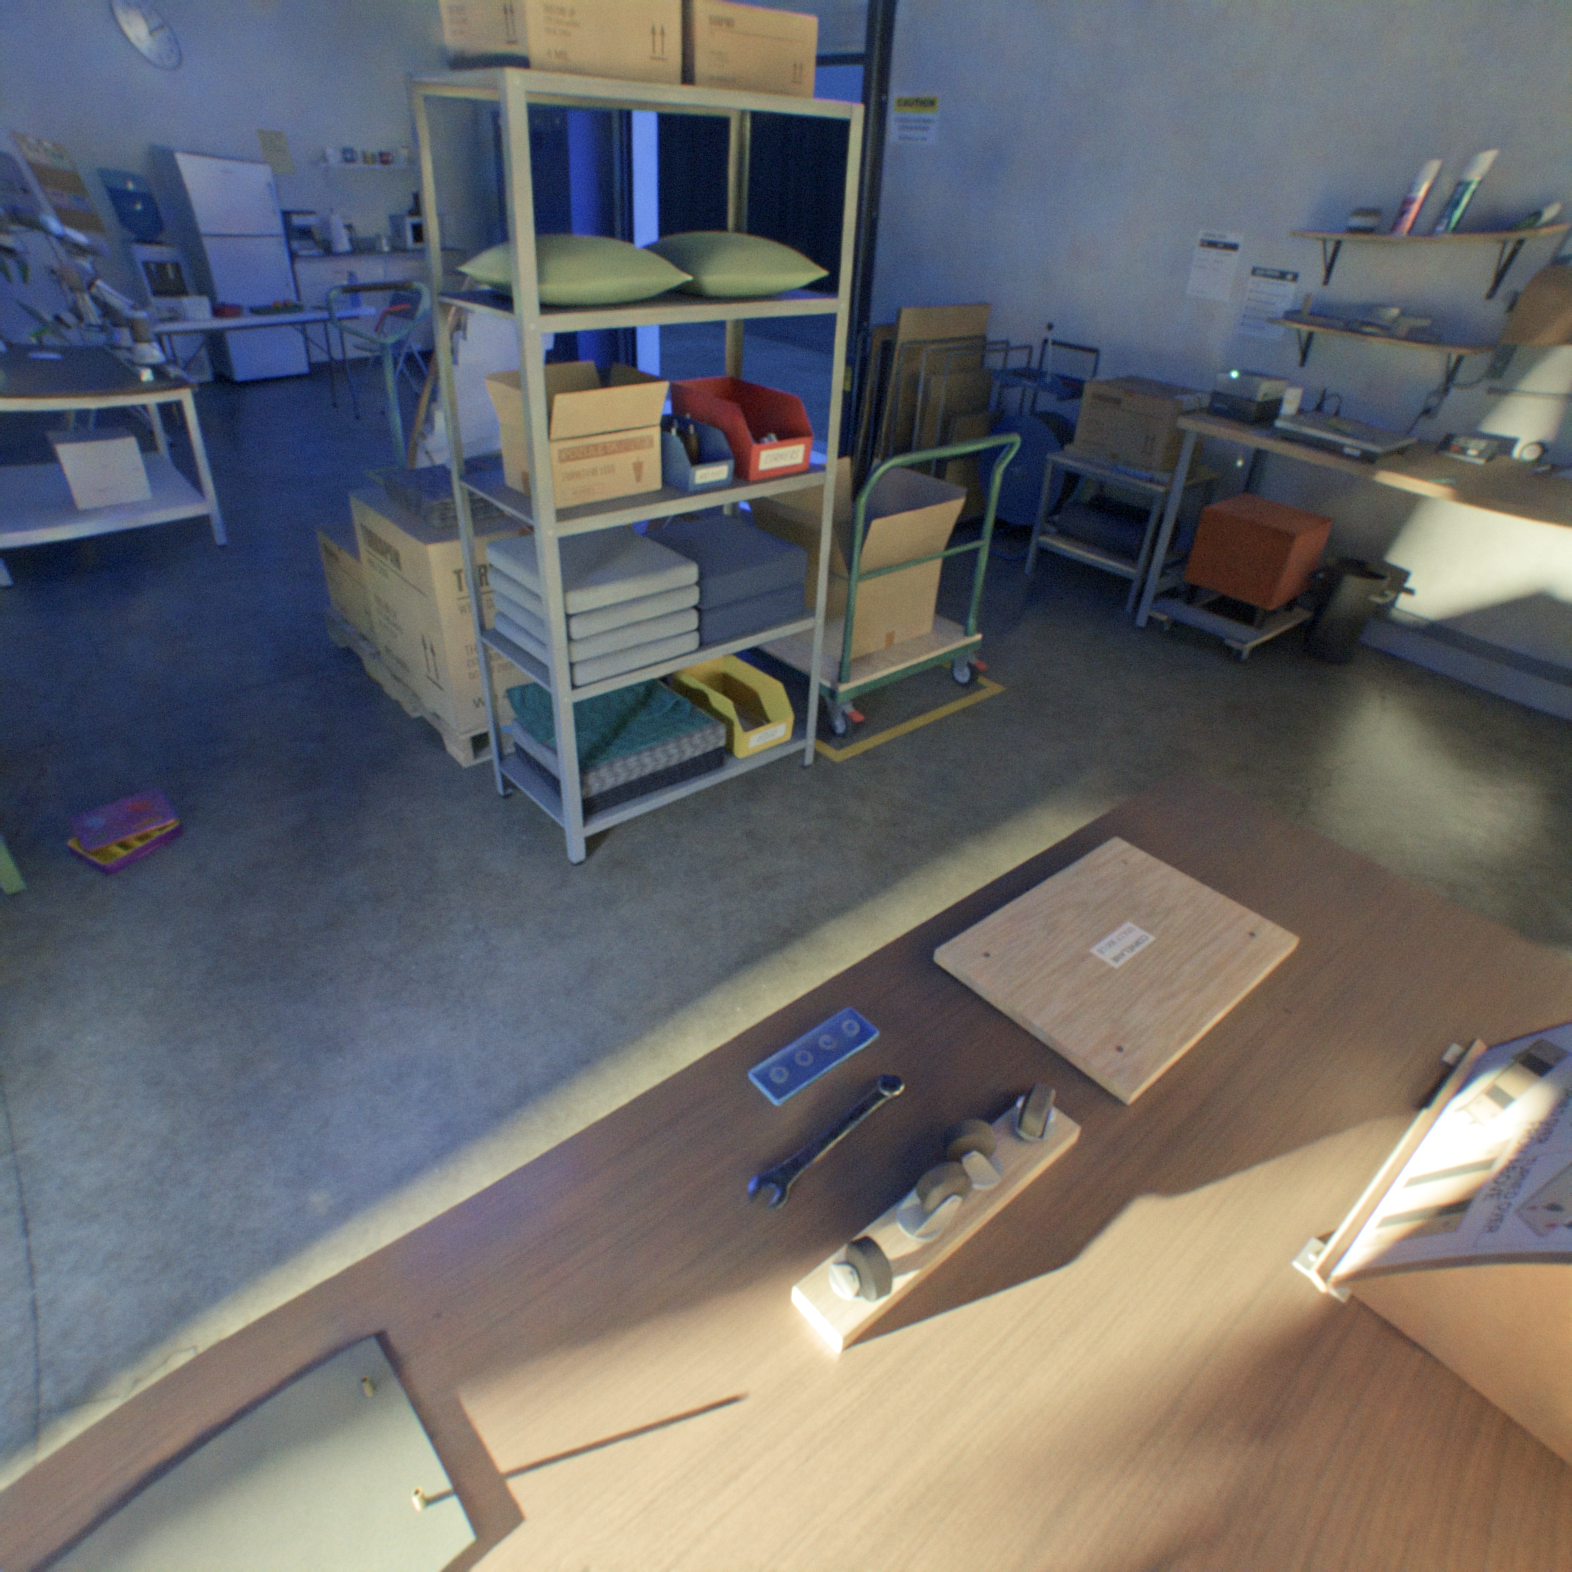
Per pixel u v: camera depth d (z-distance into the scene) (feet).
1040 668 12.857
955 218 16.963
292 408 22.963
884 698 11.940
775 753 10.010
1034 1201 3.070
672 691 9.945
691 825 9.477
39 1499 2.333
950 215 17.018
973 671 12.027
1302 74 12.410
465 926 8.114
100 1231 5.674
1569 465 11.553
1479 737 11.867
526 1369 2.558
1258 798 10.406
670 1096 3.341
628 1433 2.437
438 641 9.473
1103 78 14.179
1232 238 13.593
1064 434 15.781
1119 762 10.900
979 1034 3.648
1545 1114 2.887
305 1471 2.314
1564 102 11.069
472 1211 2.945
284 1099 6.565
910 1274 2.773
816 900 8.607
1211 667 13.131
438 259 7.133
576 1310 2.707
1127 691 12.402
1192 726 11.695
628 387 7.221
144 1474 2.337
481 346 16.097
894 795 10.109
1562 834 10.104
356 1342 2.583
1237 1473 2.418
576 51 5.904
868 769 10.520
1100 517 14.817
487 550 8.344
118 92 23.003
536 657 8.336
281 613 13.130
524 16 5.642
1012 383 15.549
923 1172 3.140
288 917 8.096
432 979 7.589
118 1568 2.218
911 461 9.429
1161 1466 2.420
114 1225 5.707
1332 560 13.295
